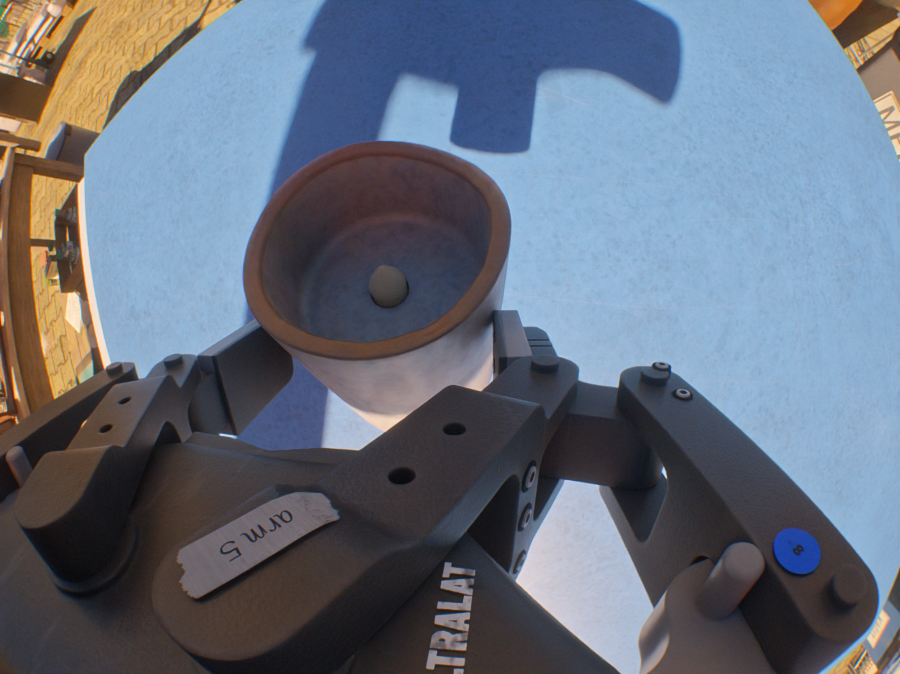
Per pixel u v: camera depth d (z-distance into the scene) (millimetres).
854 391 279
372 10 326
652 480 59
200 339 388
